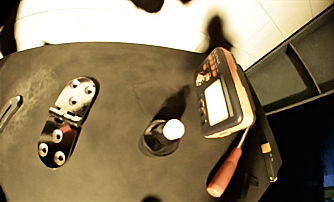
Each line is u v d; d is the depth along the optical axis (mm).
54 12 102
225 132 186
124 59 194
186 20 300
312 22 312
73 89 120
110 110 151
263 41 473
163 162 164
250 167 259
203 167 195
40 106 85
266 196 1608
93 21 190
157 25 288
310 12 288
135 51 215
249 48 509
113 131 143
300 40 435
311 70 432
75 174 92
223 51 198
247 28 380
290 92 547
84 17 167
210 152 216
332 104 5031
